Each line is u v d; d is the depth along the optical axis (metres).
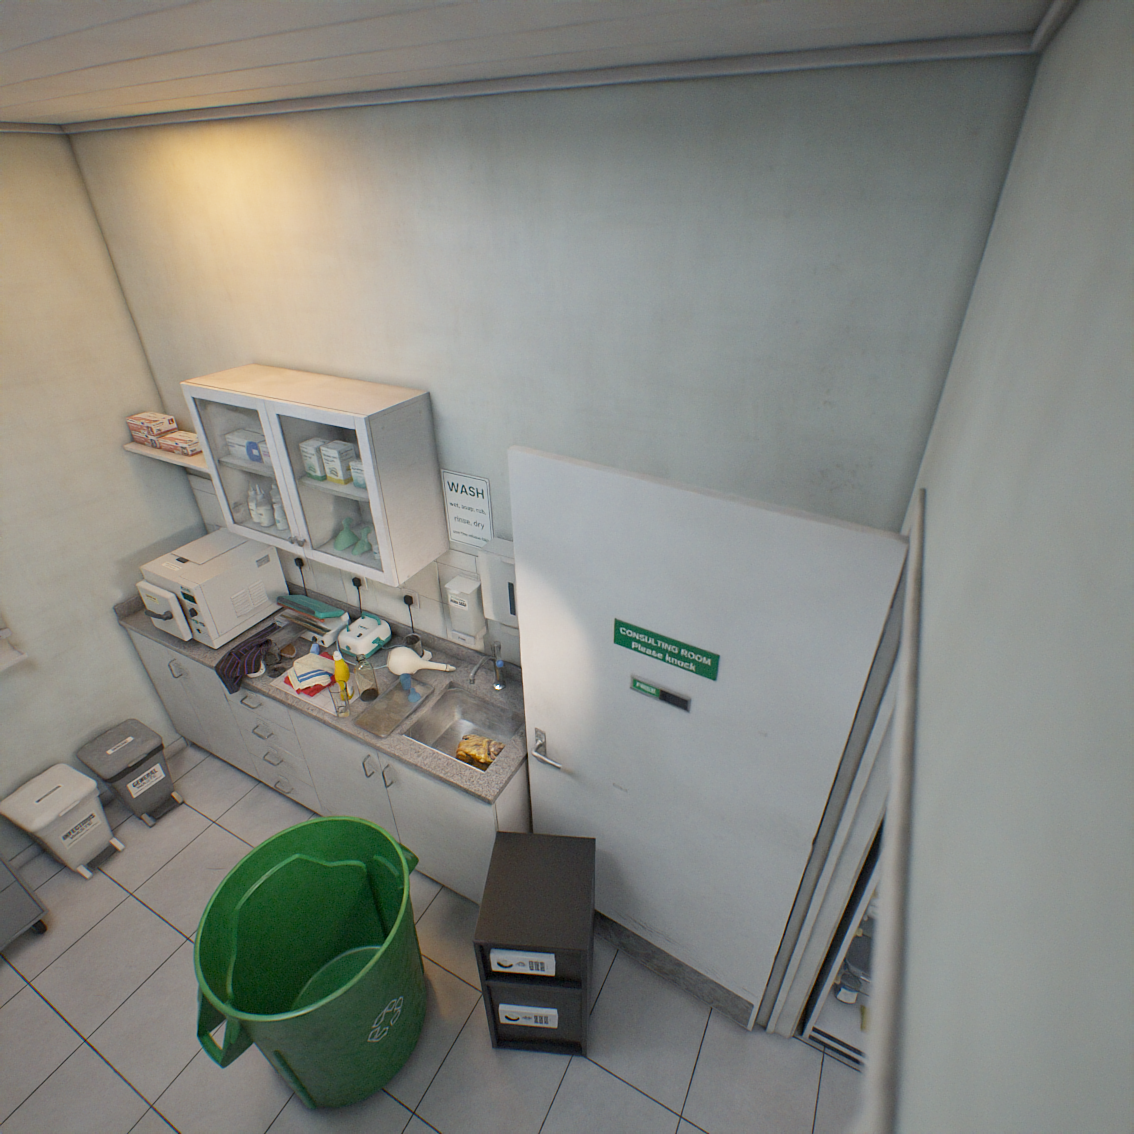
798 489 1.629
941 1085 0.320
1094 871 0.227
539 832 2.370
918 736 0.631
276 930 2.144
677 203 1.442
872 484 1.533
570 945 1.782
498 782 2.098
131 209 2.339
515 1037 2.162
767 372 1.527
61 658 2.725
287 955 2.220
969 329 1.125
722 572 1.396
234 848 2.850
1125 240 0.374
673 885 2.053
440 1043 2.190
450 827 2.304
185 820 2.978
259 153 1.936
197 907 2.611
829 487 1.587
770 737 1.538
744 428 1.621
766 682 1.469
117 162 2.255
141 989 2.337
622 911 2.308
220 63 1.288
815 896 1.759
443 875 2.539
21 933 2.393
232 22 0.988
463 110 1.574
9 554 2.464
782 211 1.350
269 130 1.879
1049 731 0.302
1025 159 0.934
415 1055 2.158
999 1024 0.272
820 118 1.242
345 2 0.893
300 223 1.990
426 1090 2.073
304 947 2.289
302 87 1.580
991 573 0.502
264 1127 1.987
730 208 1.395
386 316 2.003
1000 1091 0.253
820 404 1.503
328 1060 1.825
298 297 2.146
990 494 0.583
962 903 0.363
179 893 2.664
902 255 1.285
